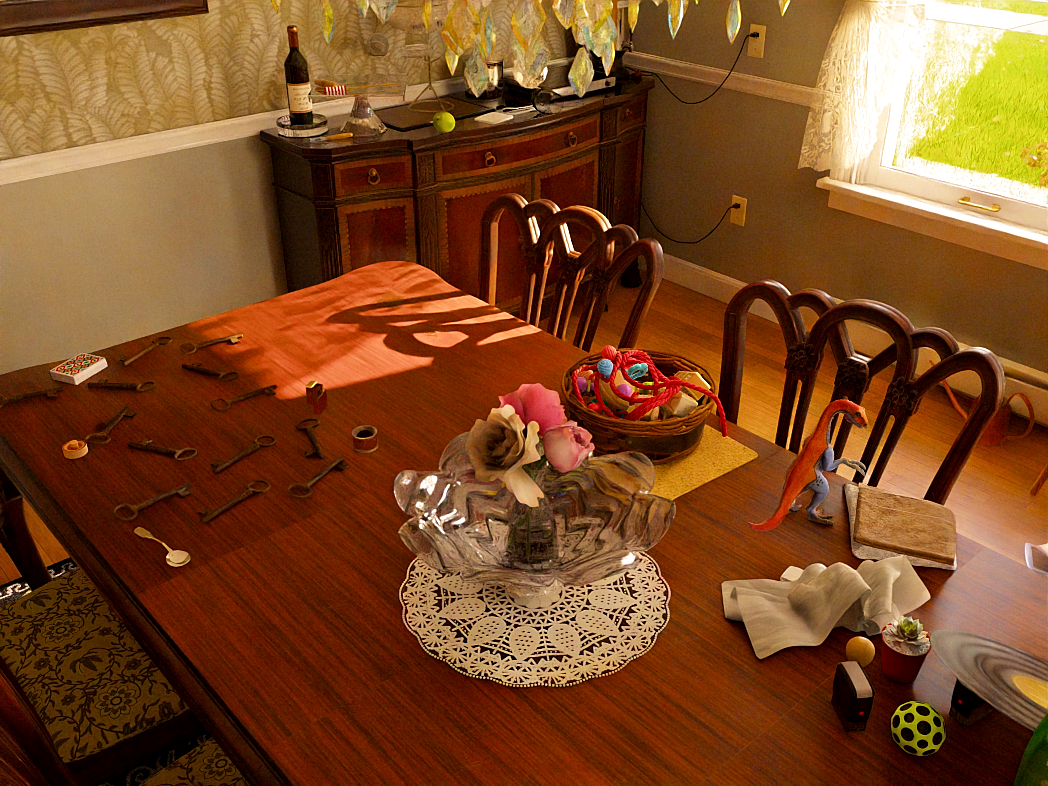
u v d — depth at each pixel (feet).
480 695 4.337
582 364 6.284
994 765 4.023
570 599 4.864
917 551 5.059
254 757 4.129
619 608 4.809
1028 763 3.434
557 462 4.488
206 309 11.369
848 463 5.290
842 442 6.175
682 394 5.821
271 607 4.817
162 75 10.088
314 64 11.132
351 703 4.296
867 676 4.122
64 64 9.455
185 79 10.254
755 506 5.533
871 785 3.938
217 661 4.508
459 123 11.149
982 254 11.109
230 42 10.420
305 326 7.477
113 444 6.065
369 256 11.168
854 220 12.165
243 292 11.599
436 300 7.885
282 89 10.991
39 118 9.485
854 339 12.407
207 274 11.217
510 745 4.104
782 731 4.170
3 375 6.811
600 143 12.555
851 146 11.450
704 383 5.907
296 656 4.536
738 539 5.280
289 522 5.398
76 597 6.401
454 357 7.053
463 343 7.241
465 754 4.064
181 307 11.157
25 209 9.702
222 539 5.270
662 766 4.015
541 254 7.707
